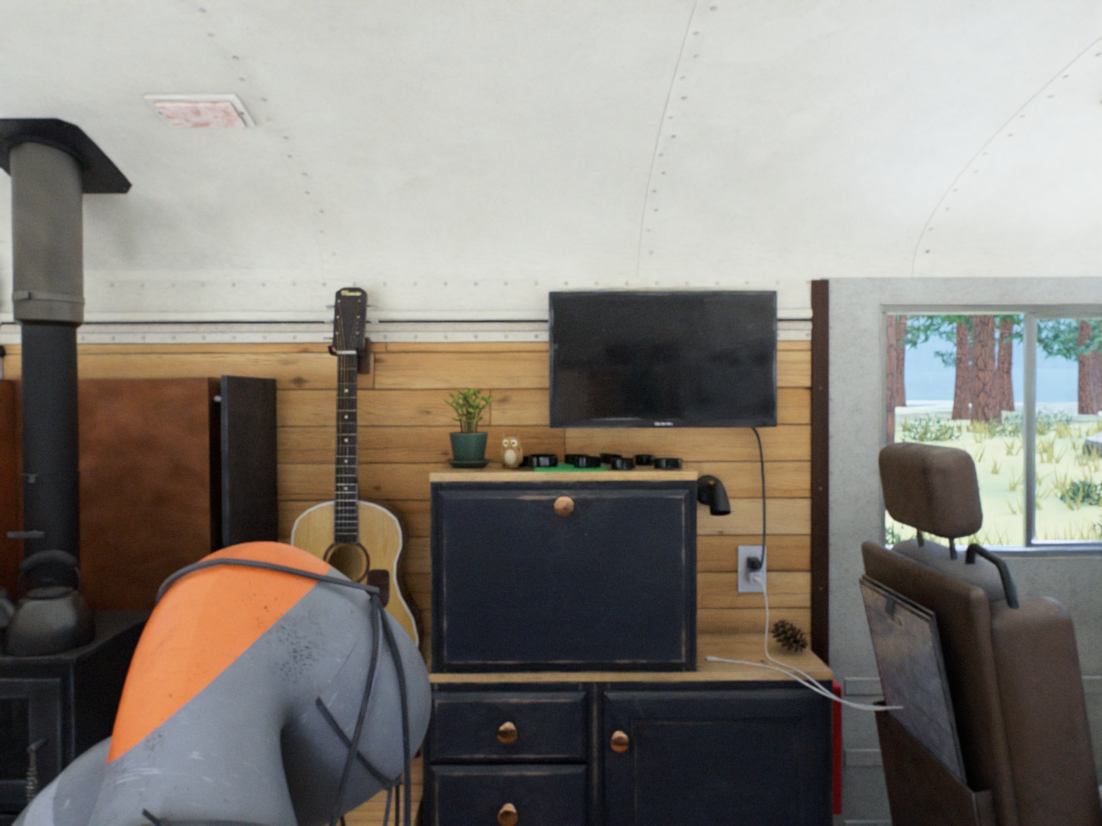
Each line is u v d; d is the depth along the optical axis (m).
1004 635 1.189
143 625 1.647
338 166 1.656
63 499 1.597
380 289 1.919
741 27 1.233
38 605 1.435
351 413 1.795
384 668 0.559
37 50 1.285
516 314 1.916
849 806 1.942
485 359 1.923
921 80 1.386
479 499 1.627
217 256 1.899
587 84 1.393
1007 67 1.348
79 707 1.444
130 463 1.889
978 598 1.203
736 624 1.935
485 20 1.211
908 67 1.347
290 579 0.548
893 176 1.701
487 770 1.638
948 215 1.822
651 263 1.911
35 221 1.555
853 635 1.936
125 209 1.789
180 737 0.446
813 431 1.922
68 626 1.446
